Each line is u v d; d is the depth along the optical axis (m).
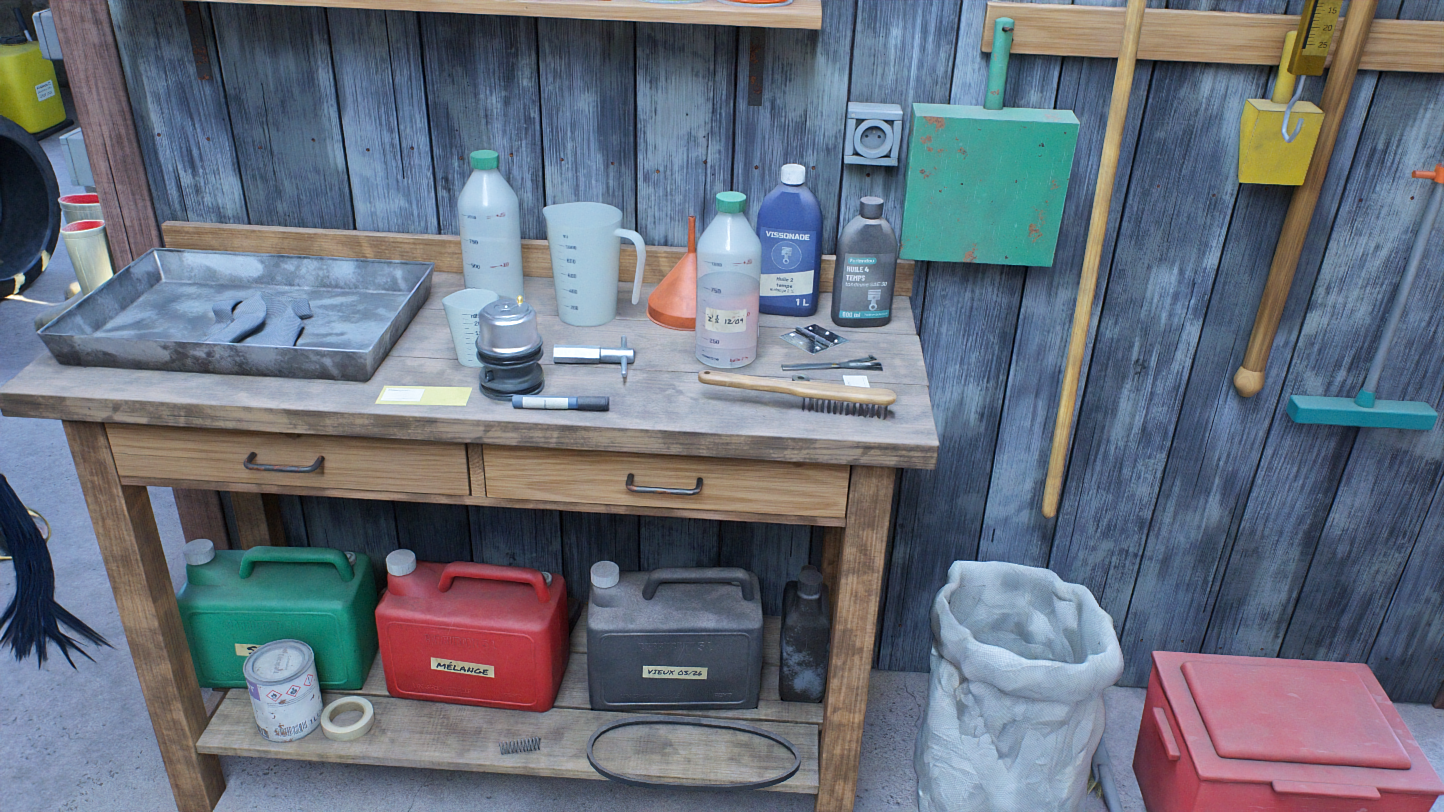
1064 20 1.651
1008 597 1.958
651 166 1.816
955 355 1.953
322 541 2.224
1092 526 2.109
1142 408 1.982
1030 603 1.962
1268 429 2.000
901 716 2.211
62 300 3.739
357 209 1.878
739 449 1.483
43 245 3.827
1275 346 1.911
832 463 1.487
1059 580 1.911
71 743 2.080
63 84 6.054
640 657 1.912
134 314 1.713
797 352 1.683
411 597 1.920
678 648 1.906
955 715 1.843
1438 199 1.707
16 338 3.489
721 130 1.781
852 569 1.619
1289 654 2.233
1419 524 2.069
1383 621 2.185
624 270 1.882
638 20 1.540
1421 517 2.061
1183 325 1.901
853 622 1.667
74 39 1.760
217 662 1.956
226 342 1.575
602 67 1.742
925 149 1.683
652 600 1.934
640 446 1.489
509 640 1.885
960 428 2.023
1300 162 1.669
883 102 1.747
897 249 1.719
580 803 1.999
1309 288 1.857
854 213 1.838
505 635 1.881
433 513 2.176
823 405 1.519
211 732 1.903
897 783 2.063
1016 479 2.071
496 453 1.554
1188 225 1.815
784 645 1.947
